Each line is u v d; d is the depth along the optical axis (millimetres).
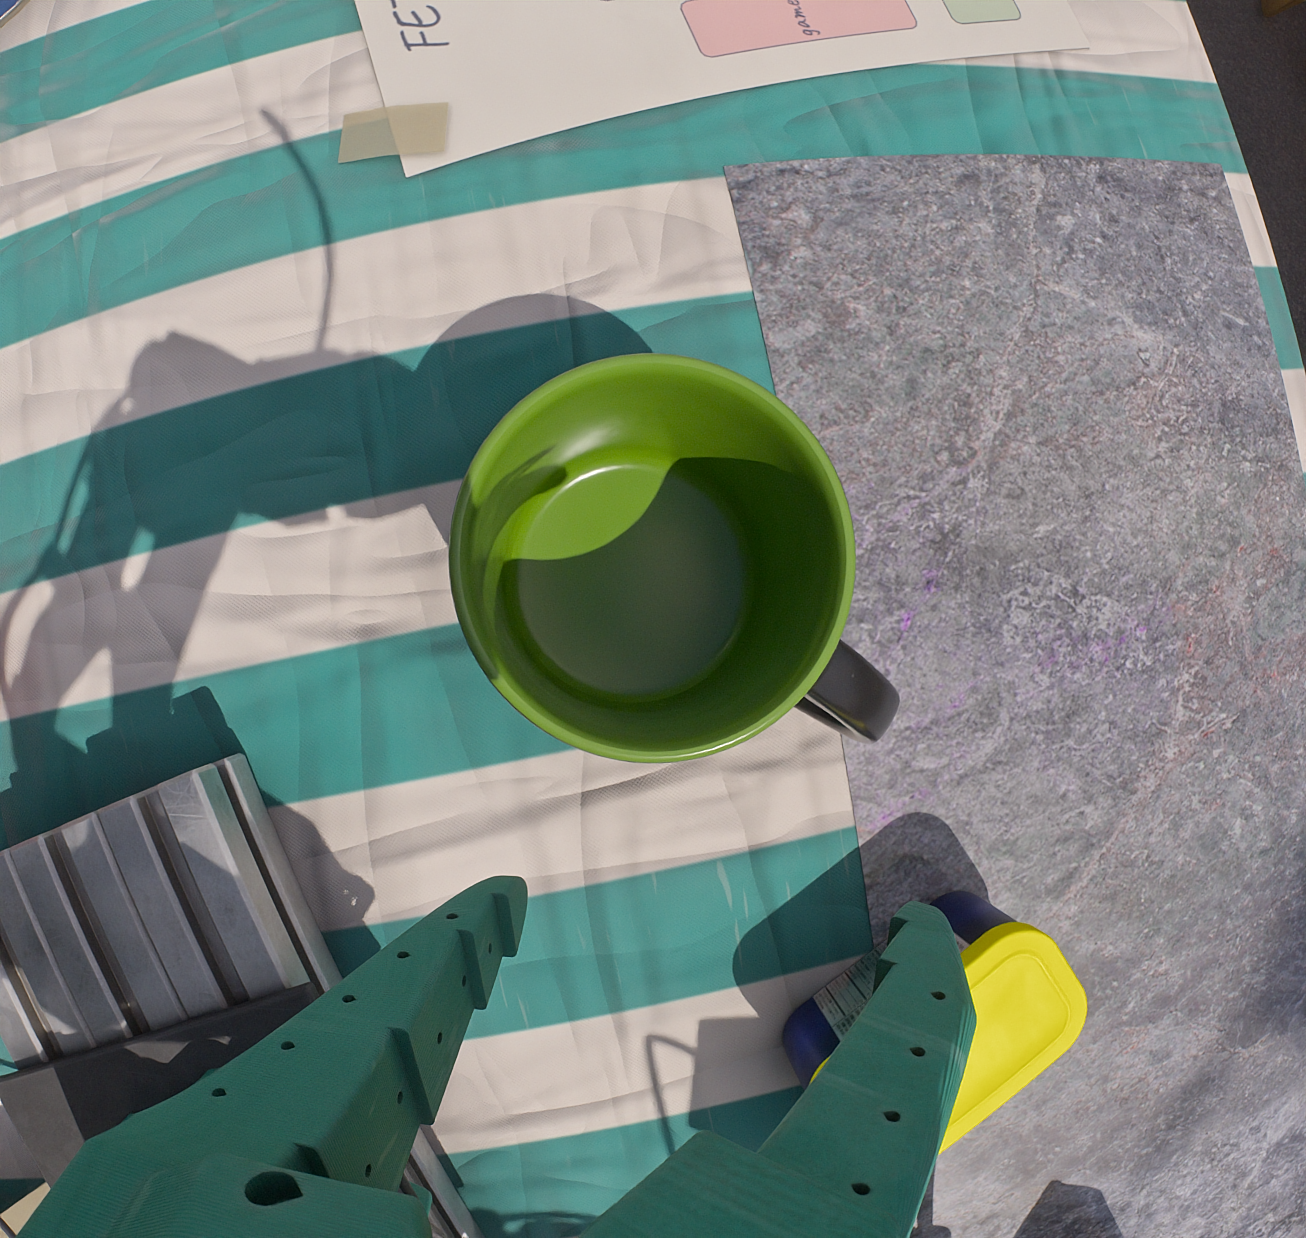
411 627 266
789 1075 281
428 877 268
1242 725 294
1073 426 284
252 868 234
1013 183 280
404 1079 87
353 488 263
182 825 221
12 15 241
